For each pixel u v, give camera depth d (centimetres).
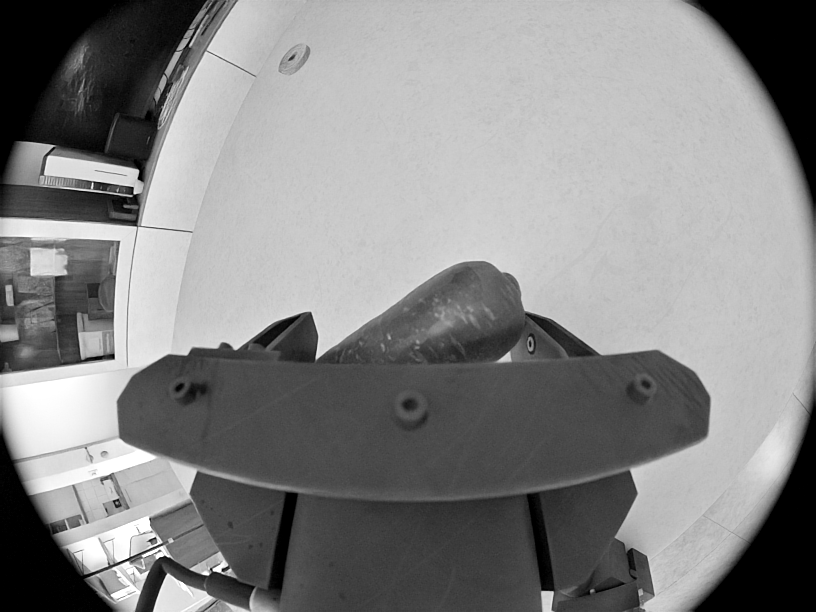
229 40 56.9
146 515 159.8
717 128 14.4
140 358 88.0
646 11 14.8
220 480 5.5
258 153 42.1
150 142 63.8
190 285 54.5
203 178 80.4
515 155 24.9
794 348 11.2
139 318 82.0
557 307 24.1
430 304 9.1
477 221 27.0
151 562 154.7
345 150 33.7
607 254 21.8
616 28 17.5
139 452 139.8
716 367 16.7
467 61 26.0
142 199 66.6
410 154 29.8
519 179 24.9
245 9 52.6
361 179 32.8
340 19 34.0
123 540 134.8
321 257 35.9
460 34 25.9
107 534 116.5
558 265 23.9
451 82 27.0
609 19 17.5
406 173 30.1
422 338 8.9
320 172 35.6
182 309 57.2
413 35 28.6
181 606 167.8
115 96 50.9
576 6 18.9
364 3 31.8
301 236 37.4
